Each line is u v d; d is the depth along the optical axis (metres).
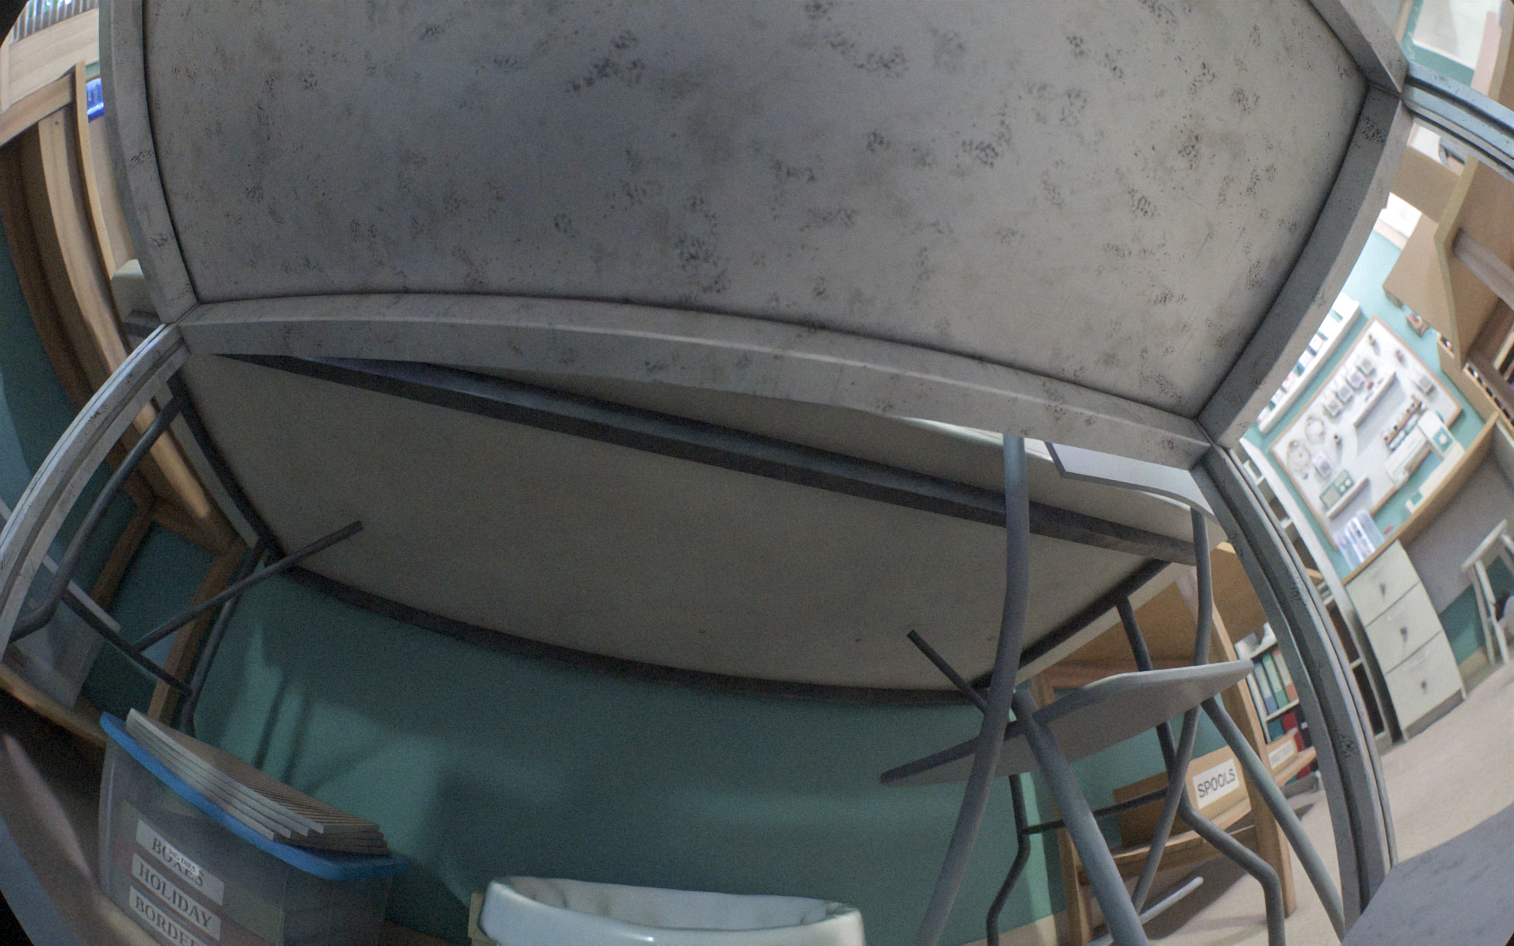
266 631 0.648
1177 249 0.247
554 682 0.861
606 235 0.265
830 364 0.290
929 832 0.845
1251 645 1.596
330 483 0.505
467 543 0.590
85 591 0.331
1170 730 0.496
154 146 0.118
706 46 0.187
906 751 0.973
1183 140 0.191
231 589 0.390
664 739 0.857
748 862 0.730
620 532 0.560
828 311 0.305
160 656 0.452
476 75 0.183
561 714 0.823
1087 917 0.639
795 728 0.950
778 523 0.544
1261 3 0.099
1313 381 1.526
